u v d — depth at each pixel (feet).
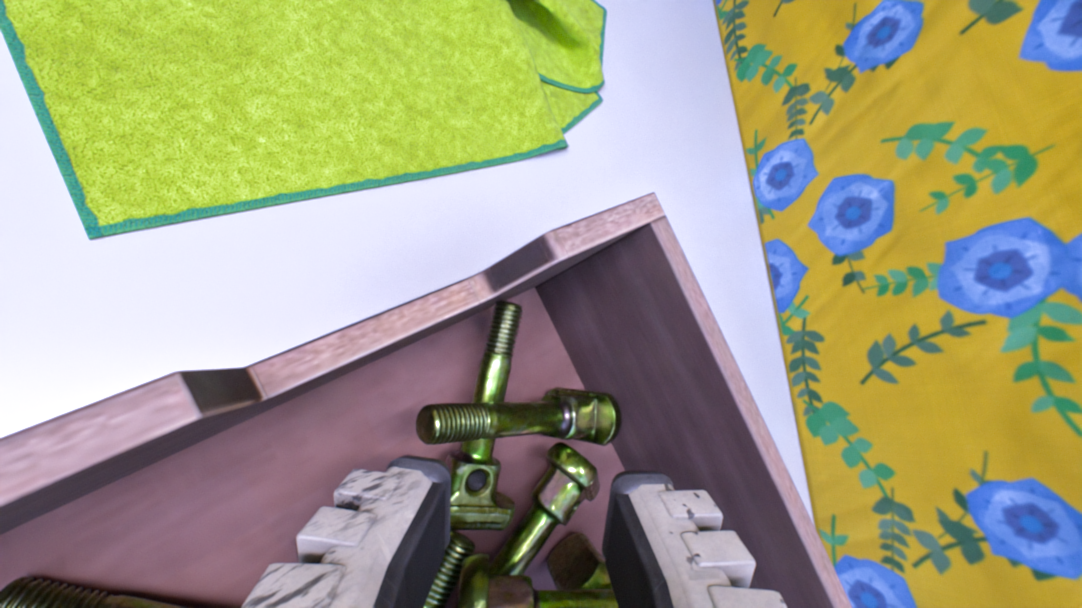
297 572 0.197
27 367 0.466
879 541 1.002
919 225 0.974
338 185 0.686
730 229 1.248
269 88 0.665
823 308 1.149
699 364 0.394
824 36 1.187
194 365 0.544
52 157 0.517
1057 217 0.786
